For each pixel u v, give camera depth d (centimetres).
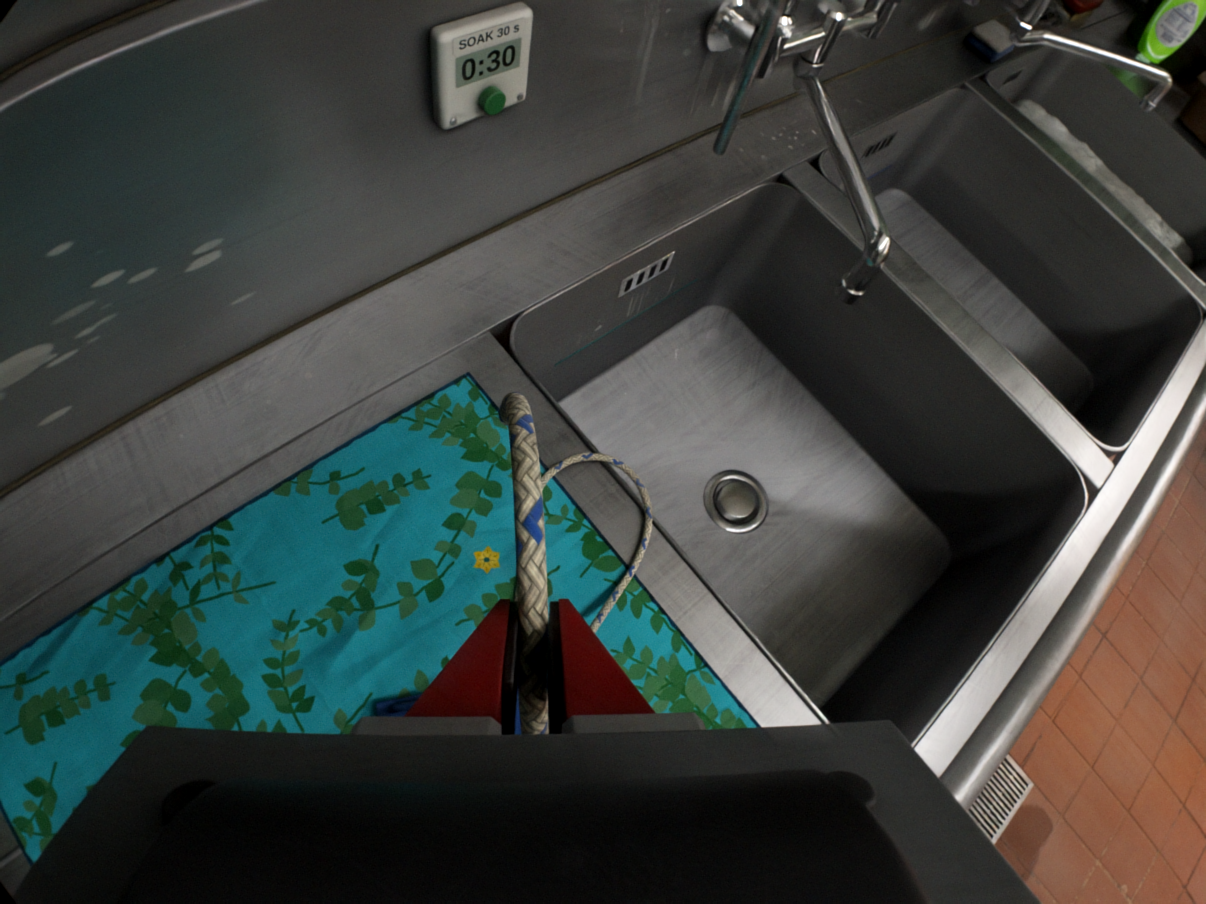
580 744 7.2
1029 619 56.7
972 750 49.9
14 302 34.7
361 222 51.1
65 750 38.6
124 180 34.6
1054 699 147.6
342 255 52.6
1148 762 144.9
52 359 39.9
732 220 76.6
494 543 50.7
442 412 54.6
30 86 26.7
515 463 14.2
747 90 41.1
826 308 81.4
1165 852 135.5
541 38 48.1
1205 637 164.2
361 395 53.7
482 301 59.9
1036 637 56.1
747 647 51.3
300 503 49.1
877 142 88.7
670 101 66.4
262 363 53.2
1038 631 56.4
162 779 6.0
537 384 57.4
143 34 29.3
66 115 29.2
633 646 49.4
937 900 5.1
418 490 51.4
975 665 53.9
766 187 74.7
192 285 44.1
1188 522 180.2
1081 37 115.4
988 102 93.4
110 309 40.5
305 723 42.9
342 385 53.7
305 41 35.9
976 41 98.3
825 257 77.1
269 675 43.7
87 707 40.1
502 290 60.8
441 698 10.1
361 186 48.1
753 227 81.0
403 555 49.0
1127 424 73.8
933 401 76.2
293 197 44.5
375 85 41.8
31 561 43.0
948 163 103.6
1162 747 147.3
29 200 31.0
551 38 48.8
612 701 10.3
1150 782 142.7
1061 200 92.5
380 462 51.7
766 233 81.6
